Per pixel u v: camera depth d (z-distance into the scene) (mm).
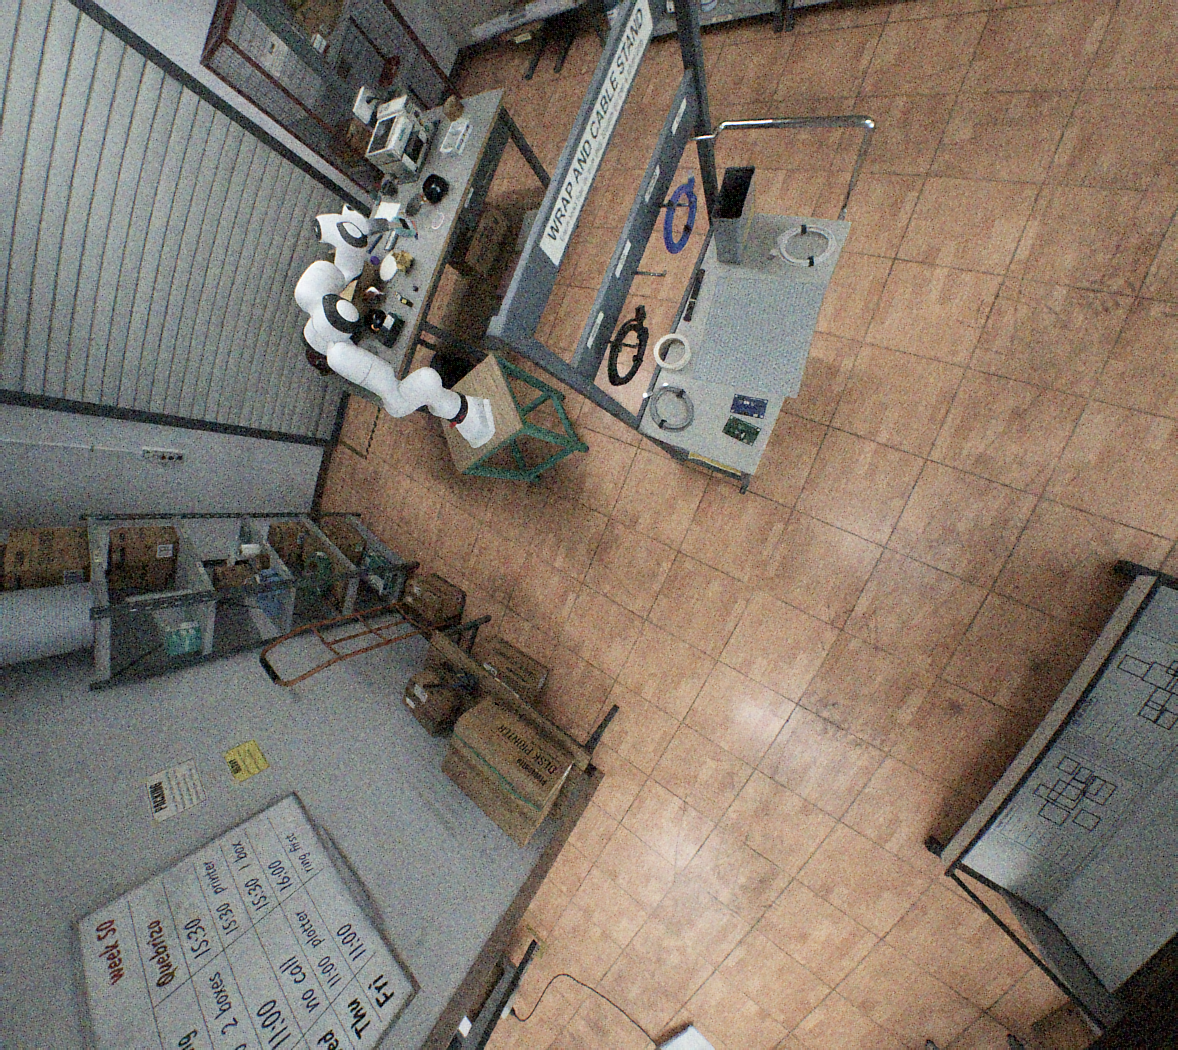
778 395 822
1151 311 931
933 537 1230
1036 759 916
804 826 1385
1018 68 1077
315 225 1012
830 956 1294
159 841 899
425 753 1593
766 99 1527
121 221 1573
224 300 2093
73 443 1762
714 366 895
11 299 1374
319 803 1200
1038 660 1057
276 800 1137
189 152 1668
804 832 1383
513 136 1431
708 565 1650
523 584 2138
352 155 2090
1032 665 1065
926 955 1140
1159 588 804
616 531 1873
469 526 2352
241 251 2064
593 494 1940
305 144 2082
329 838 1073
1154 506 927
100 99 1346
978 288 1162
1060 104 1025
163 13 1392
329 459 3248
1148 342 936
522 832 1262
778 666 1482
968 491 1179
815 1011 1301
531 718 1552
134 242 1646
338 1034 711
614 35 382
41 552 1253
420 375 1115
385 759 1481
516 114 2317
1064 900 921
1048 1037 927
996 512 1135
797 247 798
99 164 1436
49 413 1640
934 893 1148
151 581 1684
